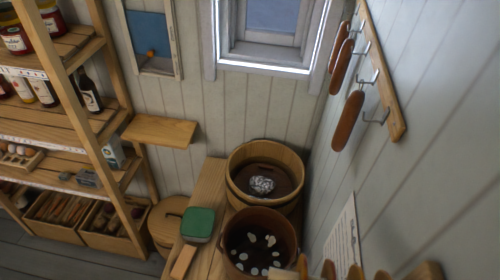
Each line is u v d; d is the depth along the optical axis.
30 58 0.923
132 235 1.617
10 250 1.878
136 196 1.961
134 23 1.056
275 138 1.337
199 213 1.171
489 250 0.222
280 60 1.115
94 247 1.886
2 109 1.267
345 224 0.600
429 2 0.391
